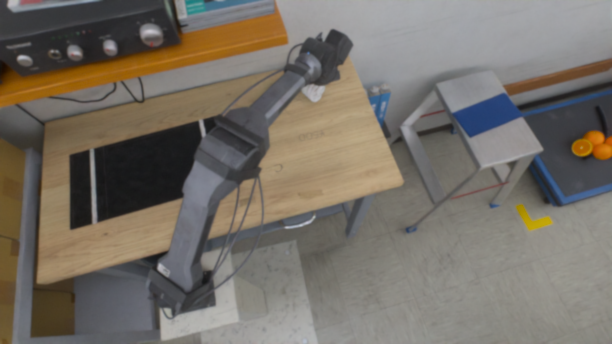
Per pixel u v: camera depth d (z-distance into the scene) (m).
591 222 1.560
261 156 0.552
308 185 0.840
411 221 1.569
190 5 0.494
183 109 0.937
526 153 1.084
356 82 0.971
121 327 1.293
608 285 1.446
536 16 1.131
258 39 0.494
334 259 1.500
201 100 0.949
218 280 0.737
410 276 1.467
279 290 1.435
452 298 1.429
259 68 0.984
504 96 1.167
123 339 1.077
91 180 0.848
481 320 1.393
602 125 1.574
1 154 0.801
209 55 0.492
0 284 0.707
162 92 0.961
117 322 1.300
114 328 1.292
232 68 0.954
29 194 0.843
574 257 1.495
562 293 1.434
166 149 0.883
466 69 1.305
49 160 0.874
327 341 1.366
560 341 1.359
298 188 0.837
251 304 1.078
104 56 0.461
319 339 1.369
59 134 0.907
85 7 0.424
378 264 1.489
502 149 1.091
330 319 1.399
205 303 0.714
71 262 0.767
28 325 0.739
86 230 0.797
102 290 1.349
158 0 0.428
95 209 0.816
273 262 1.484
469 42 1.156
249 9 0.500
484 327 1.382
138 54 0.484
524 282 1.453
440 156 1.707
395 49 1.079
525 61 1.376
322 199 0.824
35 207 0.852
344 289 1.447
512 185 1.353
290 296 1.425
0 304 0.696
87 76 0.468
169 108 0.939
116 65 0.476
